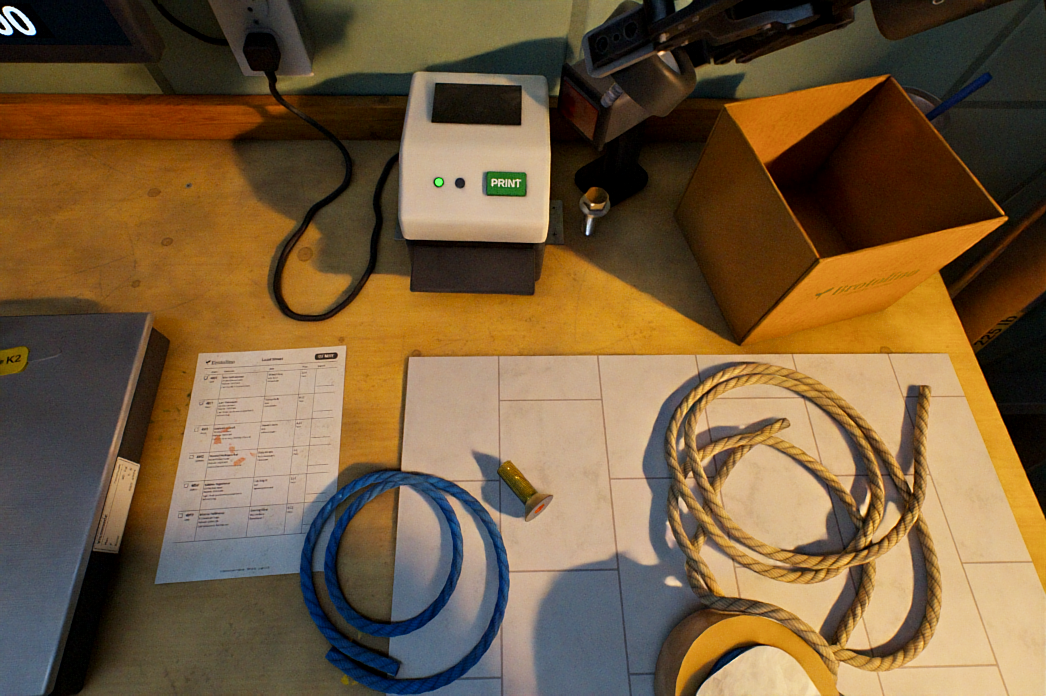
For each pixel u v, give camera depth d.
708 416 0.498
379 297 0.548
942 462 0.486
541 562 0.441
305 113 0.600
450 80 0.504
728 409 0.502
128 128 0.614
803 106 0.494
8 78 0.578
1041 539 0.462
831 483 0.467
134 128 0.614
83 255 0.560
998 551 0.454
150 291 0.544
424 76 0.507
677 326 0.542
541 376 0.511
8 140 0.625
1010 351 1.124
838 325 0.547
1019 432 1.026
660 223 0.597
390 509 0.459
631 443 0.486
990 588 0.441
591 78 0.459
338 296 0.547
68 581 0.379
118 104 0.586
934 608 0.425
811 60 0.578
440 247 0.491
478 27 0.537
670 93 0.279
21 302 0.535
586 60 0.278
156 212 0.586
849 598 0.435
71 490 0.405
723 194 0.498
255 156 0.624
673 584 0.436
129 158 0.618
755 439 0.471
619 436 0.488
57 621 0.368
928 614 0.425
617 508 0.461
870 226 0.546
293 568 0.437
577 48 0.561
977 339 0.674
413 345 0.525
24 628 0.366
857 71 0.591
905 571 0.445
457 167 0.459
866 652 0.419
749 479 0.474
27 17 0.388
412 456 0.475
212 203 0.593
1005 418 1.135
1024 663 0.419
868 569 0.437
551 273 0.565
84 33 0.400
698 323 0.544
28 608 0.371
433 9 0.520
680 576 0.439
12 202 0.587
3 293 0.539
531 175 0.460
